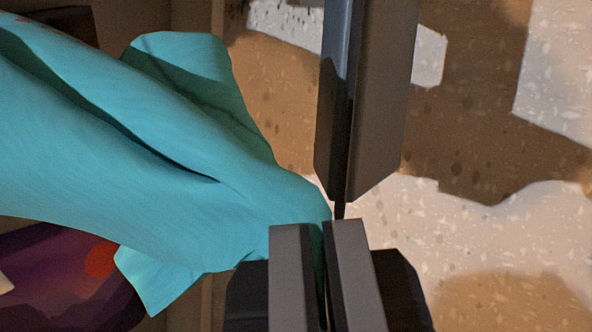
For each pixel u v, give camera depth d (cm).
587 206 31.2
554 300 33.3
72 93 12.2
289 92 44.3
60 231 45.3
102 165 10.0
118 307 52.5
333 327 7.2
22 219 42.5
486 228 35.4
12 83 11.4
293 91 44.0
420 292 7.3
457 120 35.4
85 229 13.5
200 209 9.7
